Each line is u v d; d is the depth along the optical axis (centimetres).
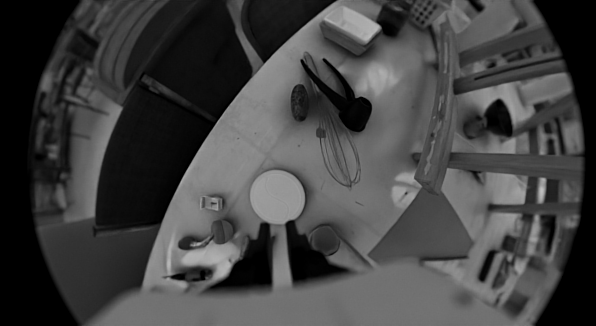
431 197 25.0
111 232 17.1
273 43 35.7
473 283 23.4
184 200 24.0
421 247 24.1
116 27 17.0
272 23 32.0
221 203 23.3
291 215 23.1
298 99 20.8
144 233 72.5
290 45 27.0
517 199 25.8
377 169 25.4
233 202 24.2
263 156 25.0
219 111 62.0
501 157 10.8
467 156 15.6
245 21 26.7
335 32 23.7
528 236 21.8
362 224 24.5
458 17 30.9
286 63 26.6
